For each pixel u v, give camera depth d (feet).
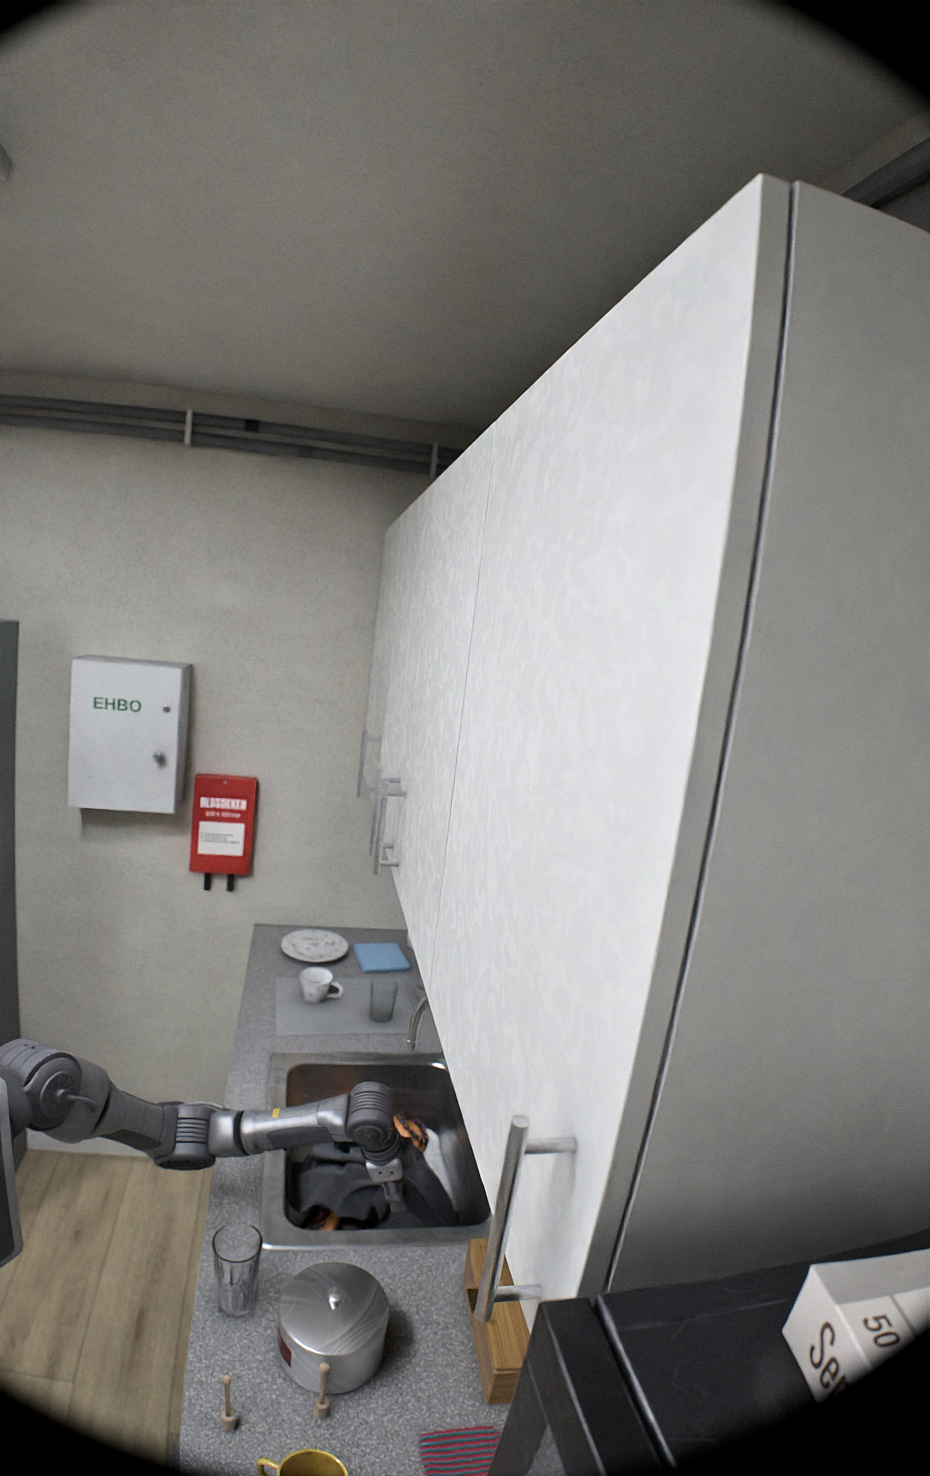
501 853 2.043
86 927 6.896
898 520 1.084
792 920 1.171
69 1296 5.464
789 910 1.166
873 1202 1.338
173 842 6.897
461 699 2.746
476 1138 2.017
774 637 1.081
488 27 1.849
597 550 1.530
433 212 3.001
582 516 1.635
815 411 1.033
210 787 6.720
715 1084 1.204
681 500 1.182
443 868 2.816
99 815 6.745
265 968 6.294
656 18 1.698
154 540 6.428
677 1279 1.279
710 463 1.096
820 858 1.160
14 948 6.737
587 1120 1.312
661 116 2.158
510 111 2.252
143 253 3.598
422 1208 4.152
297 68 2.110
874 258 1.009
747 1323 1.016
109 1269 5.849
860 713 1.127
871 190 1.907
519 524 2.153
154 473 6.334
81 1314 5.308
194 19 1.857
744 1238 1.288
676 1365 0.939
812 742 1.121
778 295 1.000
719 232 1.086
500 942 1.977
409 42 1.951
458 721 2.765
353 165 2.685
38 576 6.316
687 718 1.111
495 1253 1.357
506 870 1.981
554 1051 1.514
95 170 2.779
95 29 1.864
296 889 7.165
